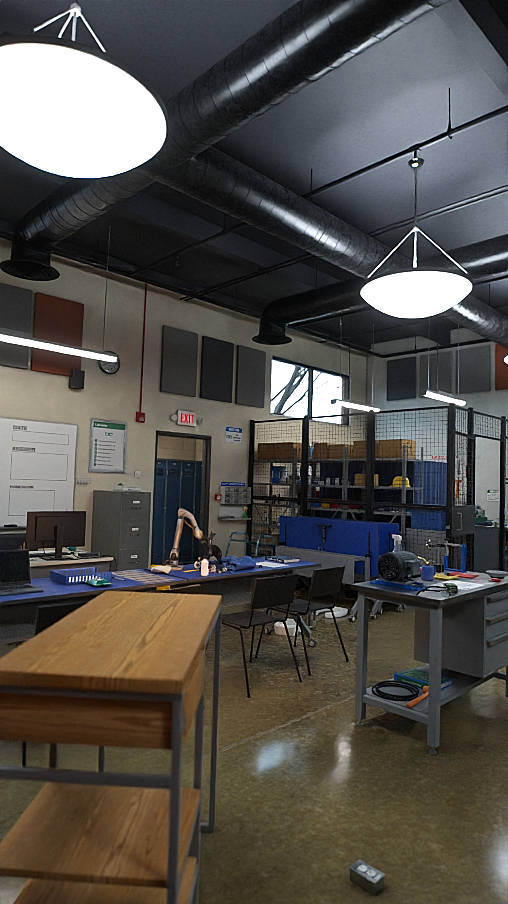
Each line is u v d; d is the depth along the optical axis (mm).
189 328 8127
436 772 2873
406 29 3416
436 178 5098
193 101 3266
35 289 6543
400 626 5945
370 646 5163
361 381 11096
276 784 2718
